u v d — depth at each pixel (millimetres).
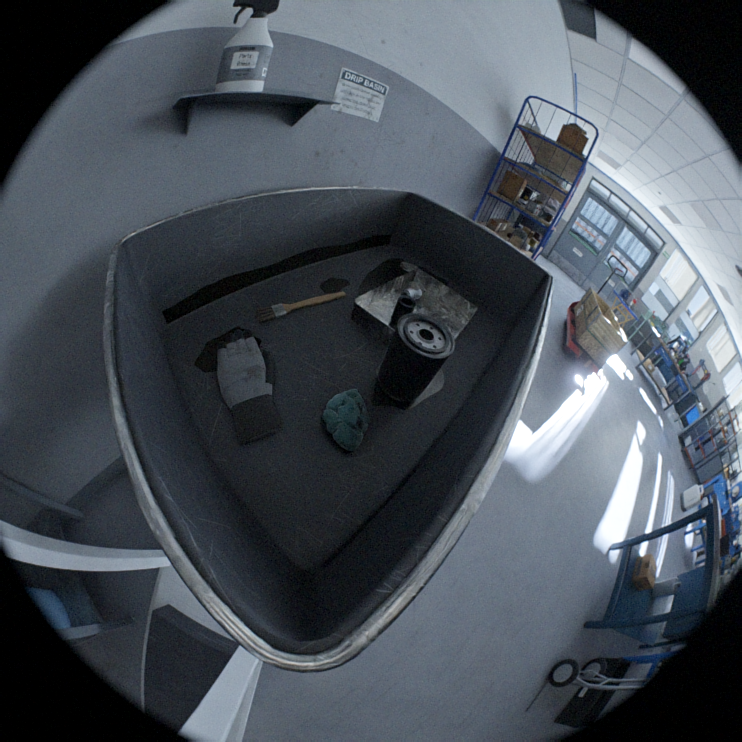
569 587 638
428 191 1029
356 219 643
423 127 656
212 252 386
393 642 485
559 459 1183
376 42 245
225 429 320
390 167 745
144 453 92
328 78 314
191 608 287
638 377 2727
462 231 675
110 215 212
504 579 698
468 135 843
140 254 255
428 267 821
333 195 516
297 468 319
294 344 457
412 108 546
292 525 266
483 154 1068
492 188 1533
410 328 358
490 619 563
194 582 61
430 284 690
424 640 498
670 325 2972
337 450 352
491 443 160
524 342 287
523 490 1010
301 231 533
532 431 1273
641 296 3481
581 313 2111
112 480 518
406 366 352
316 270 636
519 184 1186
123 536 409
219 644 220
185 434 214
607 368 2275
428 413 435
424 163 842
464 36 257
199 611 293
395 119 558
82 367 306
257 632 56
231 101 233
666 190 1054
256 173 441
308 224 533
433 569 97
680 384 2067
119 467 543
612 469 1226
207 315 444
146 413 123
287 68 233
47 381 194
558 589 639
